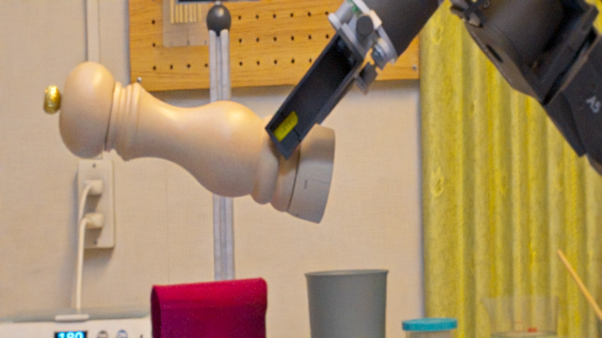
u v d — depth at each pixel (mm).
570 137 1383
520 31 1359
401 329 2340
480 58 2425
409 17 1332
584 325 2432
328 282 2294
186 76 2495
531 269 2457
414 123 2491
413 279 2490
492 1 1369
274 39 2506
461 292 2472
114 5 2523
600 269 2333
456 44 2473
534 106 2455
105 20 2524
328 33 2481
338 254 2498
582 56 1379
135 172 2520
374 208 2495
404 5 1328
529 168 2458
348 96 2498
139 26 2500
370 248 2495
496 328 2287
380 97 2495
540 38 1368
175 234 2515
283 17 2485
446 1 2461
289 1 2485
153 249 2518
